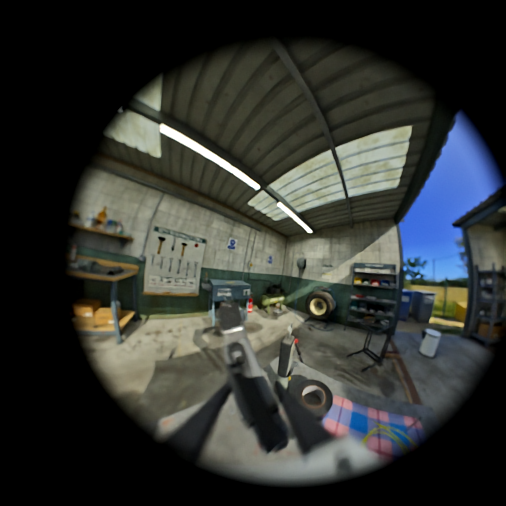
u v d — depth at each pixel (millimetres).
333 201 1739
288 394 51
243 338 106
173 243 1112
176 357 504
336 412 117
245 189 1553
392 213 1608
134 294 556
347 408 122
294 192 1623
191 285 1401
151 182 624
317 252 2952
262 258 2910
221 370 631
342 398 161
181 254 1233
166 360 401
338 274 2460
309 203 1899
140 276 683
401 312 1913
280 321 2150
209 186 1311
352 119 411
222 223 1898
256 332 1558
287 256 3665
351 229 2408
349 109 323
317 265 2882
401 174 753
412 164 556
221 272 1942
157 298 883
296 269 3320
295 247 3507
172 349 561
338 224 2597
